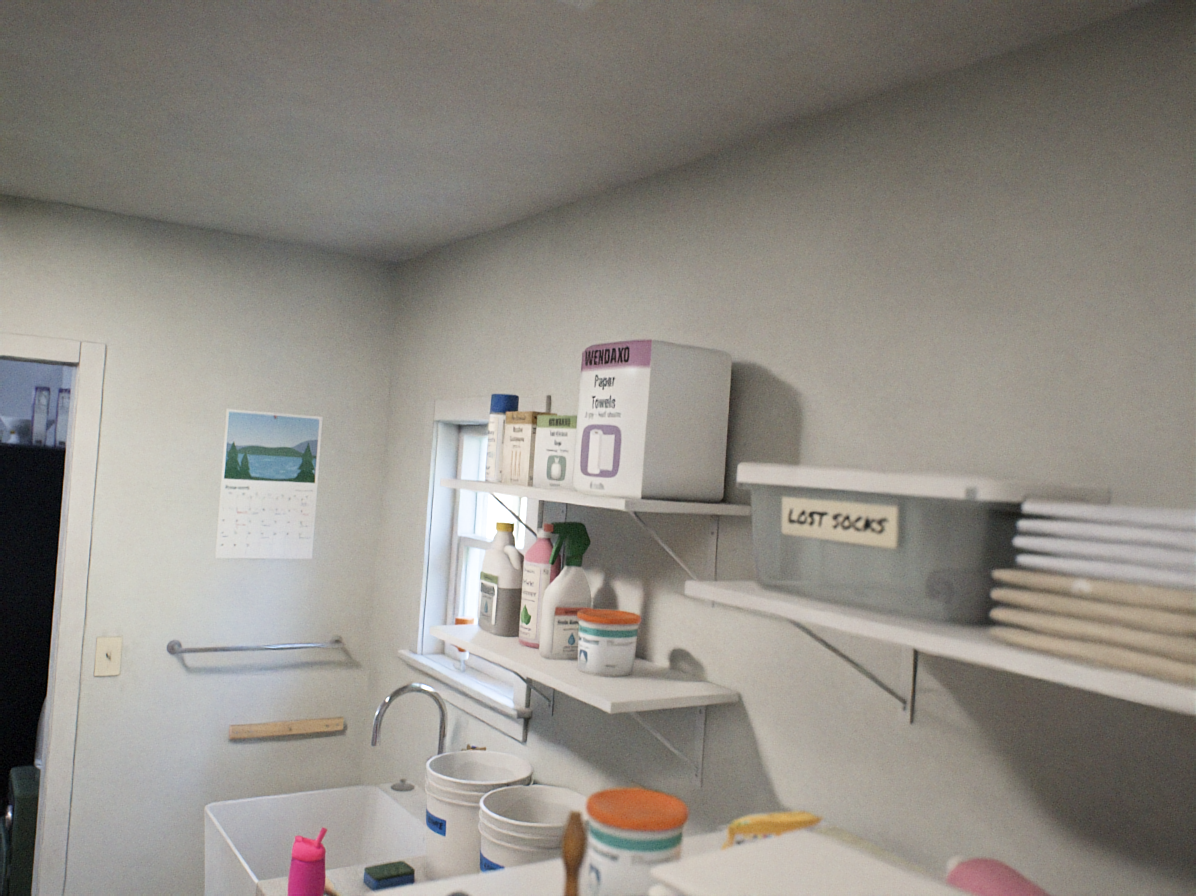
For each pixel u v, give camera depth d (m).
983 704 1.440
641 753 2.110
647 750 2.093
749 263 1.928
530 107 1.850
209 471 3.142
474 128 1.990
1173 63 1.274
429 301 3.206
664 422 1.796
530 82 1.727
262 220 2.944
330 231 3.031
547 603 2.055
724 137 1.942
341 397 3.360
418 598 3.082
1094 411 1.331
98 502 2.977
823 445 1.735
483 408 2.799
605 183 2.314
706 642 1.959
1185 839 1.200
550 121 1.918
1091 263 1.348
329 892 2.140
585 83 1.715
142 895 3.063
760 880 1.003
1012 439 1.430
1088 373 1.341
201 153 2.295
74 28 1.629
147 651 3.057
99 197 2.795
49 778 2.909
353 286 3.374
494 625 2.276
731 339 1.957
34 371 6.497
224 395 3.161
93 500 2.957
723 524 1.940
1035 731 1.370
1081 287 1.358
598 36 1.523
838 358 1.719
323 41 1.613
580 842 1.035
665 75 1.656
